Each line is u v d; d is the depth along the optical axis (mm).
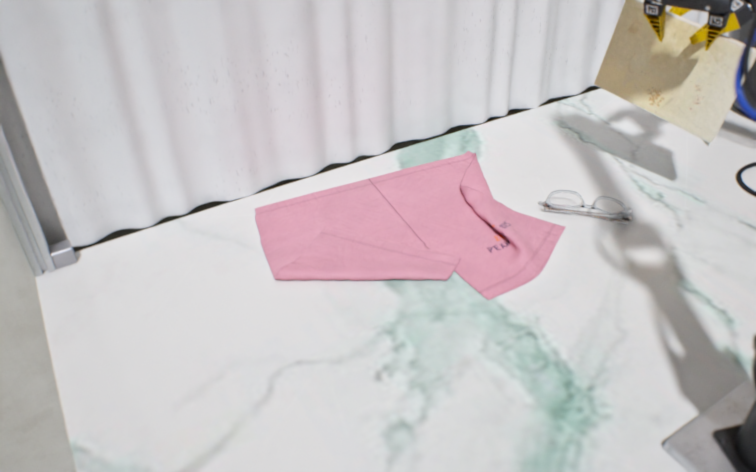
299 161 1048
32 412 1031
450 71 1141
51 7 742
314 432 652
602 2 1274
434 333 770
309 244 912
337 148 1091
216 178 986
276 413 671
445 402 684
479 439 645
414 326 780
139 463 618
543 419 665
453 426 659
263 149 1004
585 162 1109
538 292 830
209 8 838
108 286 839
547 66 1263
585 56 1306
